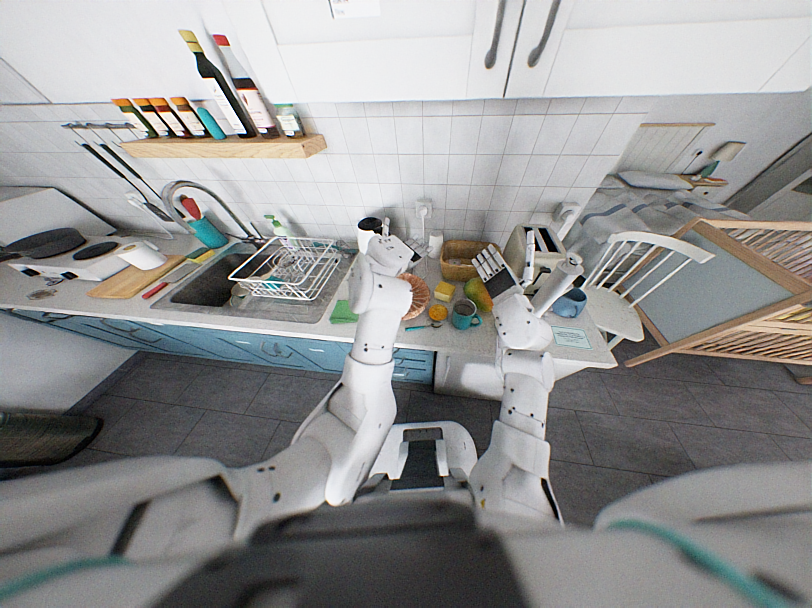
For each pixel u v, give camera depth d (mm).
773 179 2364
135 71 590
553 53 294
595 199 2048
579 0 261
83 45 558
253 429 1217
